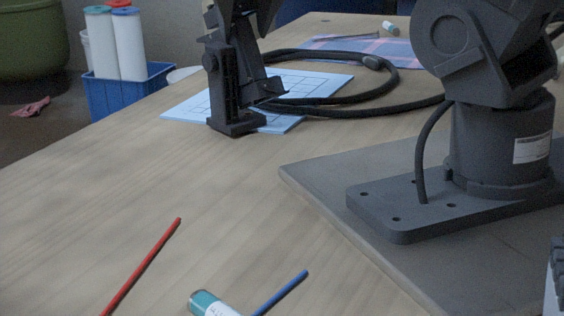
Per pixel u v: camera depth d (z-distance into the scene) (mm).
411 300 398
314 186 515
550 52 476
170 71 3164
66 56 3606
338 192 504
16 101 3511
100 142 640
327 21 1043
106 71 3058
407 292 401
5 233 492
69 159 606
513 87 437
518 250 424
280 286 416
